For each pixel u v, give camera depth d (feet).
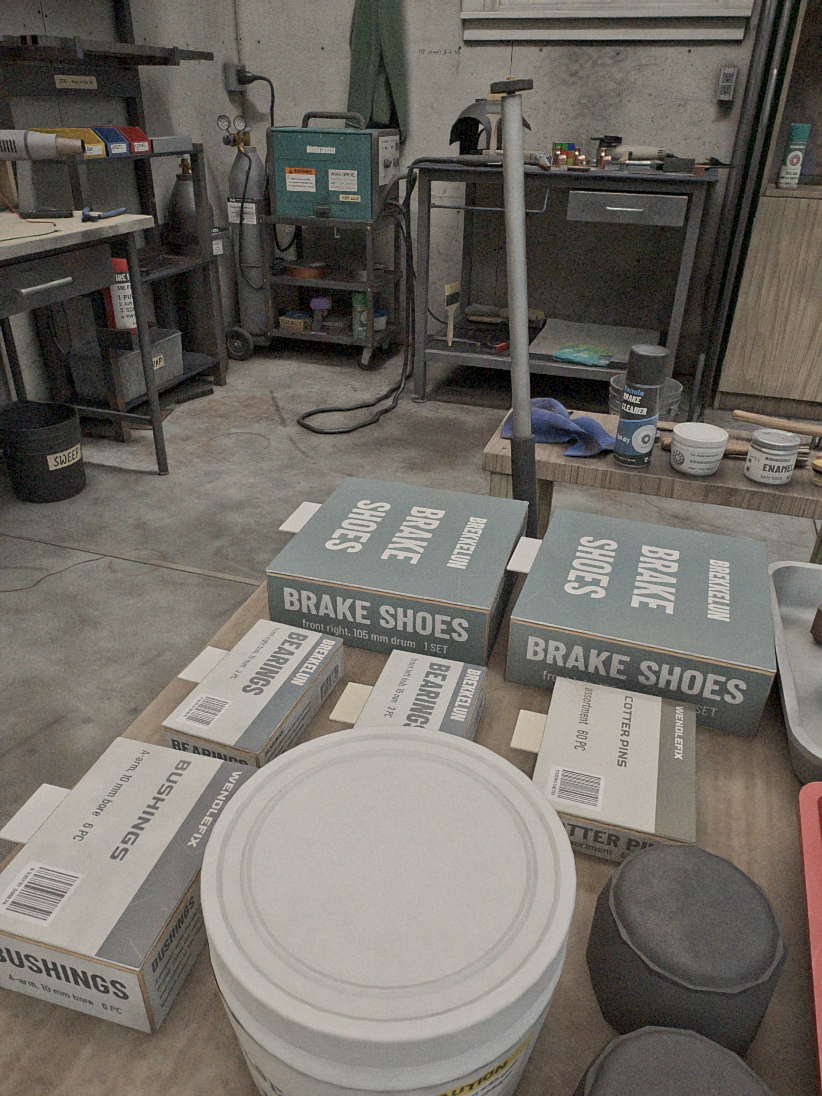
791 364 9.715
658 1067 0.661
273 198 10.803
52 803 0.919
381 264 11.484
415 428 9.556
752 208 9.701
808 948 0.800
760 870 0.989
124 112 9.401
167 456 8.691
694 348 11.344
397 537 1.449
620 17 9.703
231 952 0.615
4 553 6.810
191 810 0.914
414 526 1.487
